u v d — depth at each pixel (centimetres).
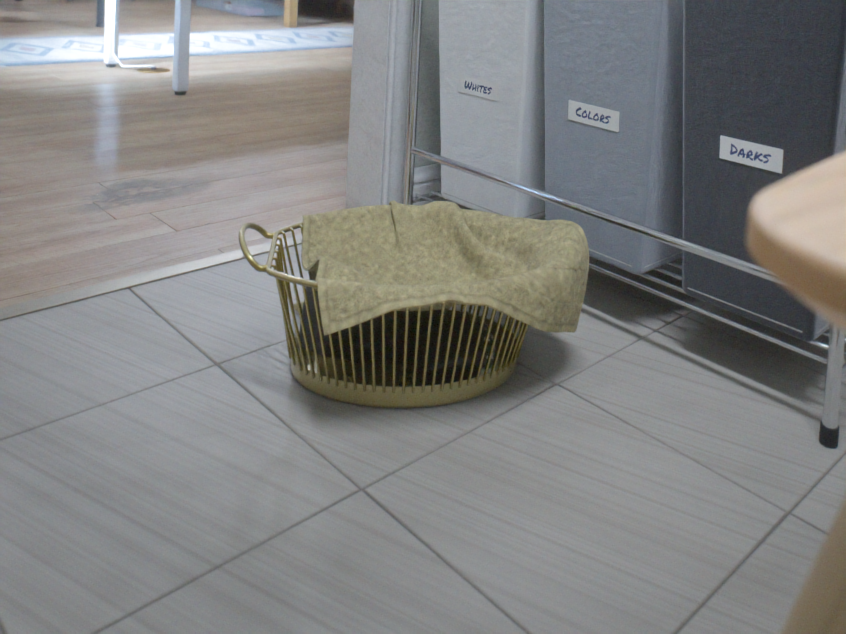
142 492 85.4
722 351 124.3
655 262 129.7
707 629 72.7
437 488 89.0
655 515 87.0
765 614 74.8
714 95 116.1
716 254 112.4
